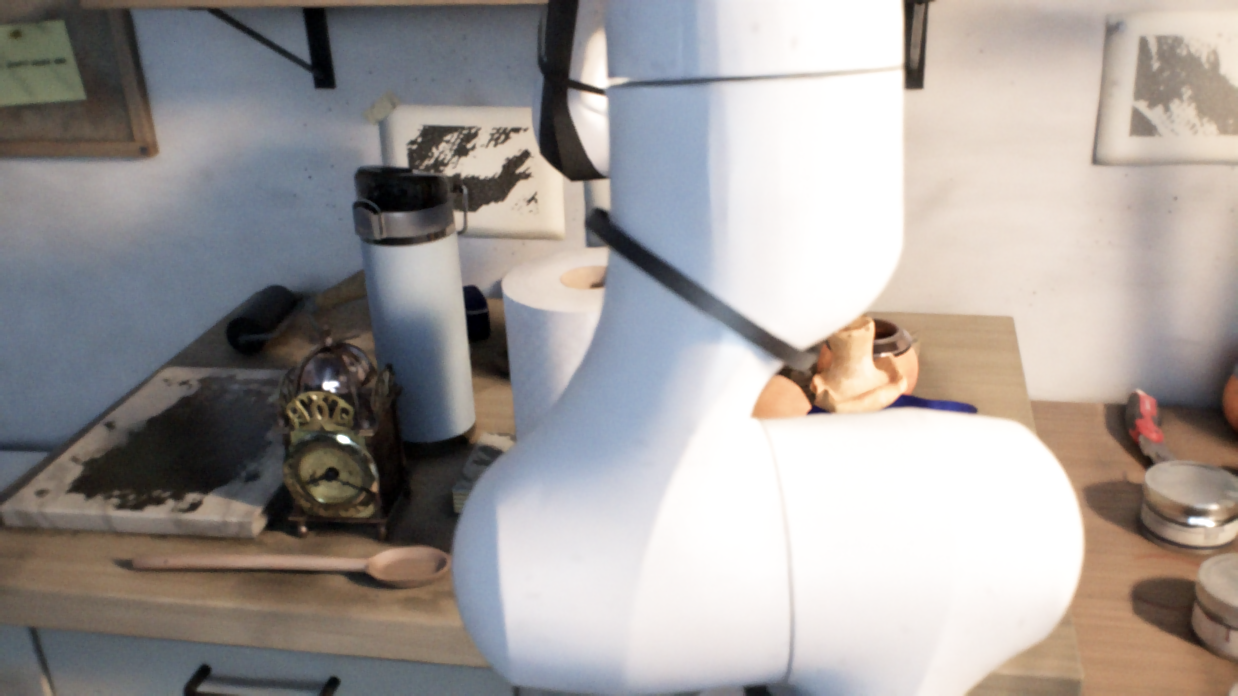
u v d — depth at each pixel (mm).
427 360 1062
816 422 509
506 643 475
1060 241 1330
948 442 492
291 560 942
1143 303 1342
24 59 1448
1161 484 1116
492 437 1092
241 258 1526
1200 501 1088
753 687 535
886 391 880
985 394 1181
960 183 1323
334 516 980
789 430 501
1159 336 1355
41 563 979
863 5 424
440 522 1011
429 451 1099
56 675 1042
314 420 944
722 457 458
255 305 1347
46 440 1707
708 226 434
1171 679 953
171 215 1518
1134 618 1023
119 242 1549
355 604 912
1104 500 1191
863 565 469
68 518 1015
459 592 493
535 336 814
